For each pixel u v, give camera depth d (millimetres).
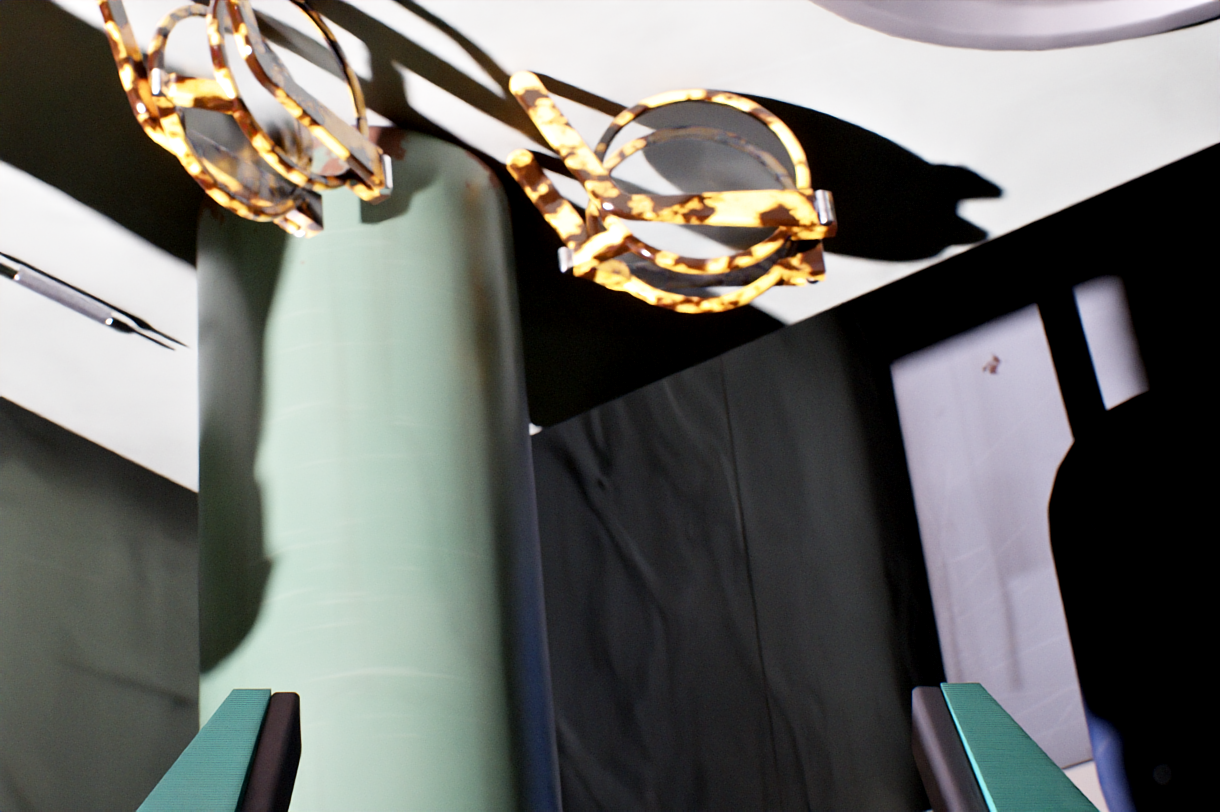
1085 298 1189
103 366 683
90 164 602
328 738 507
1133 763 931
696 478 1066
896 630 1178
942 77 594
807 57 584
